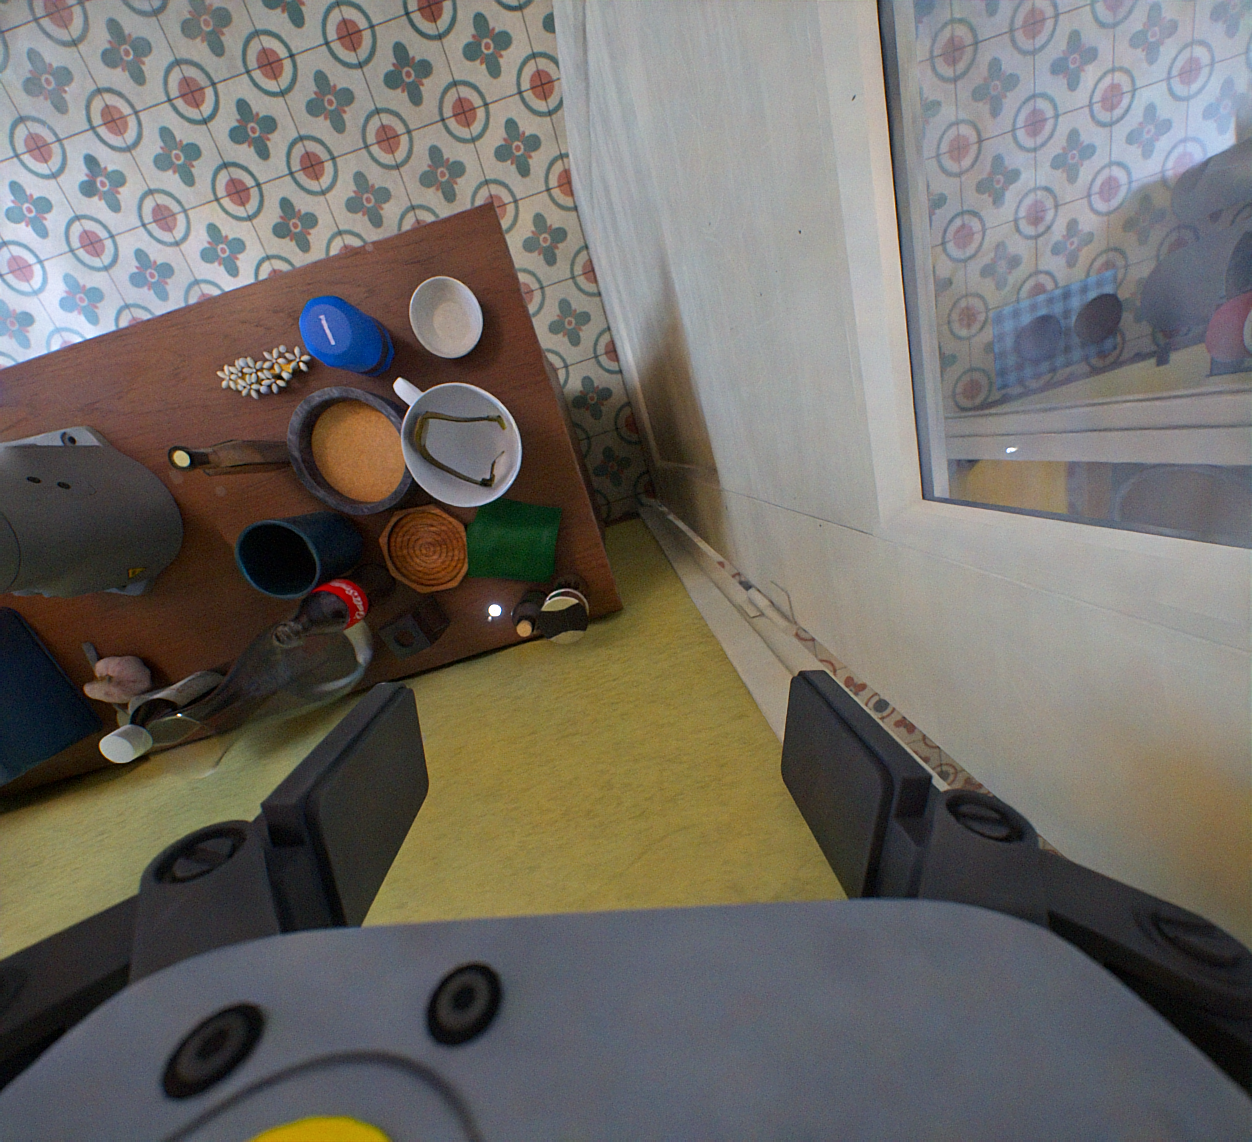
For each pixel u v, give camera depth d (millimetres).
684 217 385
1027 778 180
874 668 284
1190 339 1032
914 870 70
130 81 1062
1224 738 110
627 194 605
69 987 51
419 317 465
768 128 224
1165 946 54
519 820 296
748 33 217
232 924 53
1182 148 1209
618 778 306
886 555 233
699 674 400
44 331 1200
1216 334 807
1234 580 107
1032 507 1448
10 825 544
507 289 472
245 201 1140
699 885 218
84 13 1024
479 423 502
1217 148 1213
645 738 337
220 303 463
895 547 223
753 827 239
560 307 1245
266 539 466
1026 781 182
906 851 71
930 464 230
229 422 496
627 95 473
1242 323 772
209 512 523
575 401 1318
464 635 584
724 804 259
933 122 1164
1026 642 161
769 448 350
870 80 172
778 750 286
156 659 572
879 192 183
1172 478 1196
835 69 175
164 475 509
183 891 57
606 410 1330
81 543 436
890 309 196
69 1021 51
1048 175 1211
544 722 402
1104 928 57
